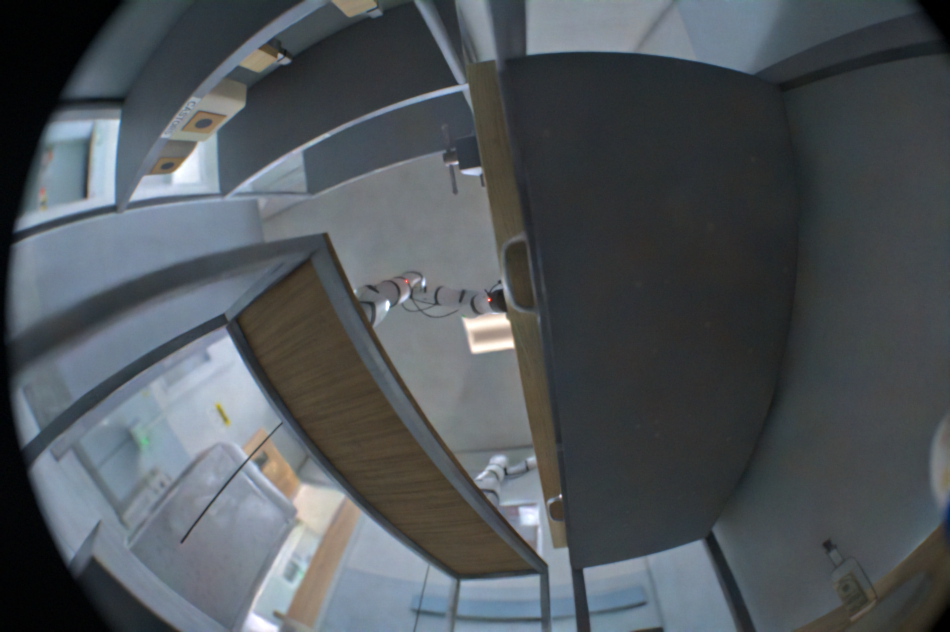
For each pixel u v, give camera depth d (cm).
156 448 95.4
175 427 124.5
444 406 286.1
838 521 24.6
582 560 70.1
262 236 157.6
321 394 48.0
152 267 65.5
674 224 35.8
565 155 33.0
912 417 13.7
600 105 30.2
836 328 33.6
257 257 23.9
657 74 27.6
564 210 35.7
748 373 44.6
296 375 46.7
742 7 23.0
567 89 29.5
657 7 46.4
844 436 29.6
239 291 137.0
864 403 25.5
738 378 45.0
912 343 15.3
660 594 119.3
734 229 35.4
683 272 38.2
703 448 51.5
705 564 77.4
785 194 32.4
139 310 9.3
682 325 41.2
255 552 69.3
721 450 52.1
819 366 38.7
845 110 17.1
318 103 50.5
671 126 30.6
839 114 18.9
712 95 27.9
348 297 40.3
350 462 55.0
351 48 44.7
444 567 73.2
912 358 15.2
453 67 43.1
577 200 35.2
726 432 50.0
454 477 51.3
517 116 31.2
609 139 32.0
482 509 55.4
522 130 31.9
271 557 75.6
